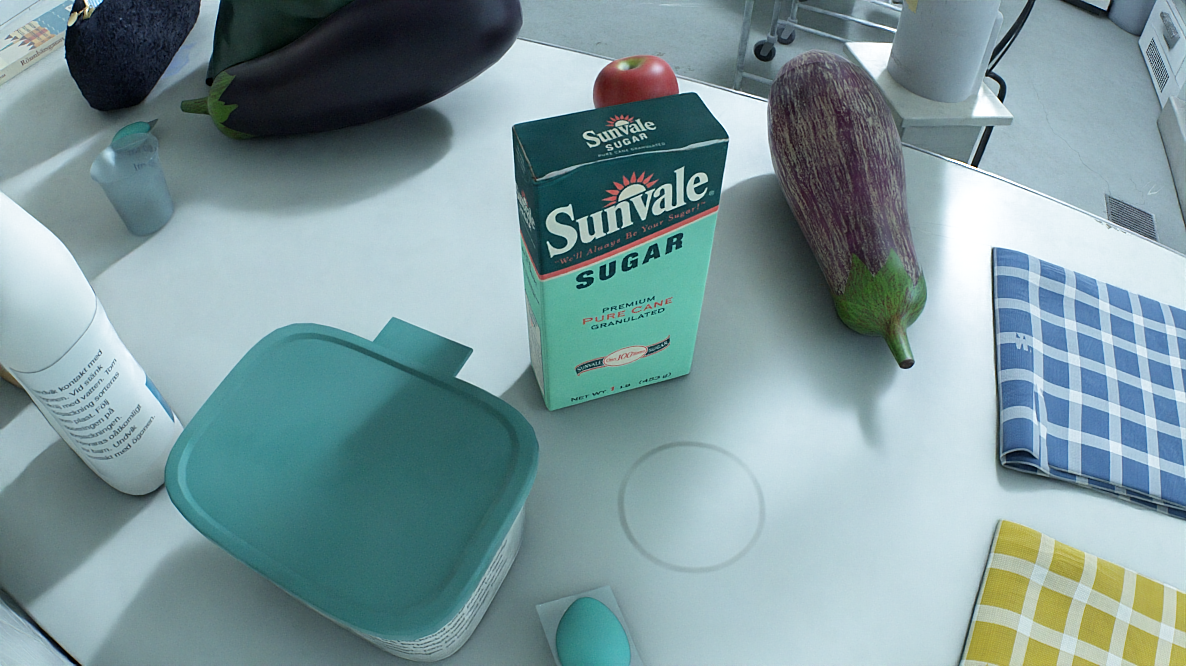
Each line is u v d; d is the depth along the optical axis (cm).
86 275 50.7
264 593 36.0
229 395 34.2
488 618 35.9
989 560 37.1
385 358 35.8
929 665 33.9
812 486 40.9
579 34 246.0
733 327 48.3
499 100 64.4
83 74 60.0
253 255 52.0
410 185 56.9
